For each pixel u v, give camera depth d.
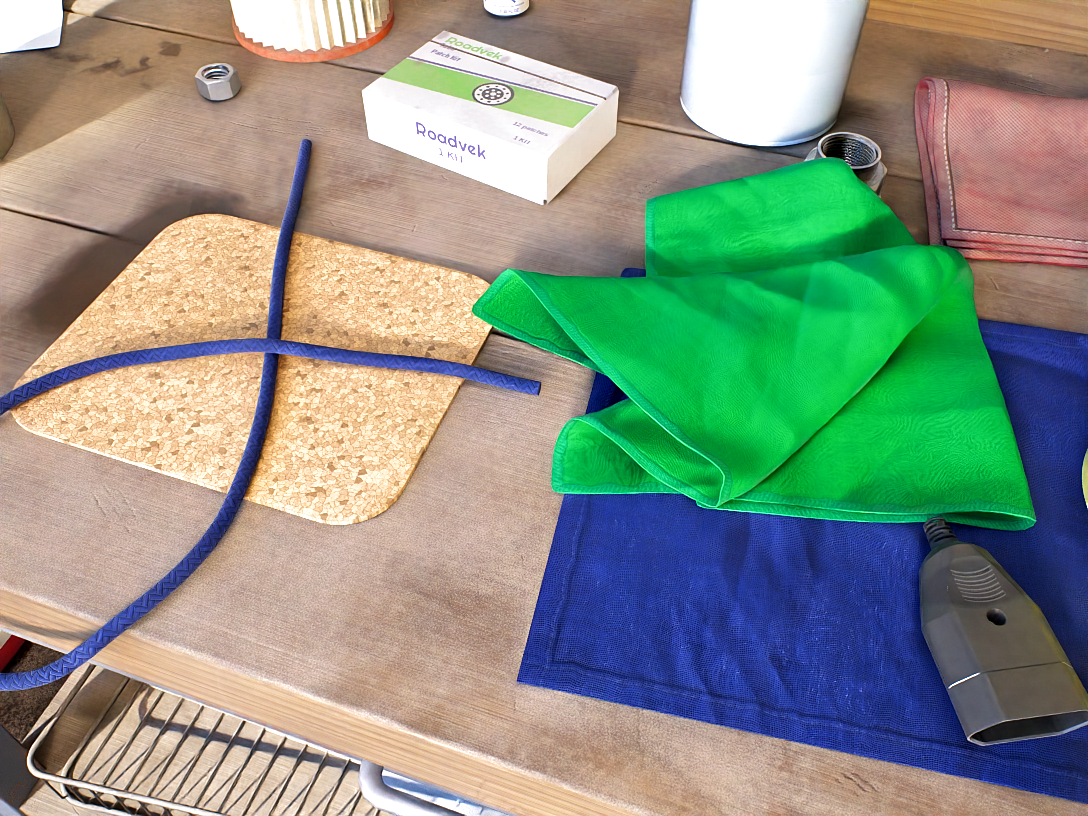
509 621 0.311
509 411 0.369
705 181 0.466
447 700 0.293
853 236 0.412
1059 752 0.283
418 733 0.287
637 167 0.473
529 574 0.322
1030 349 0.391
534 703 0.293
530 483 0.347
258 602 0.315
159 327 0.394
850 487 0.342
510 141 0.438
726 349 0.365
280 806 0.937
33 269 0.420
